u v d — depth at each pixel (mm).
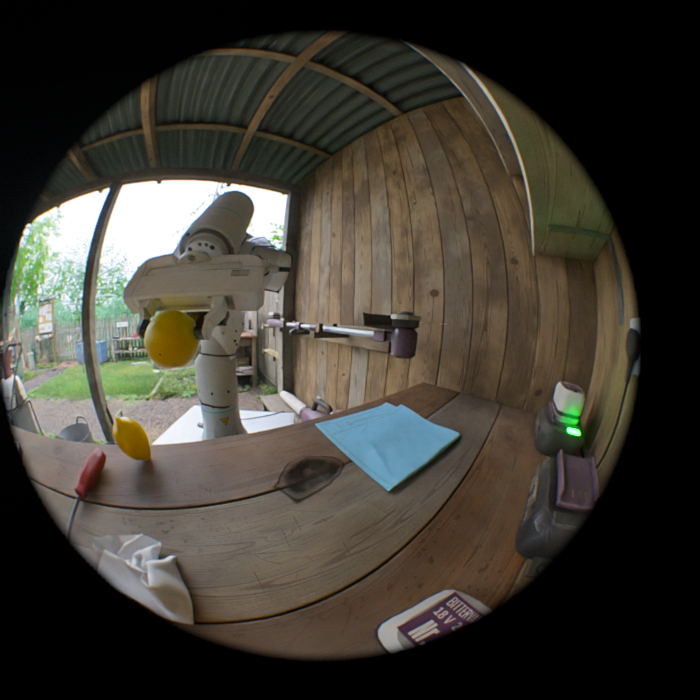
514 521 75
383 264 805
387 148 628
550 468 85
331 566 96
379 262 822
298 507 175
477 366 497
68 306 2741
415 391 565
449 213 501
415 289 685
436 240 574
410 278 698
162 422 1510
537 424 221
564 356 236
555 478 65
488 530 87
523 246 310
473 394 506
